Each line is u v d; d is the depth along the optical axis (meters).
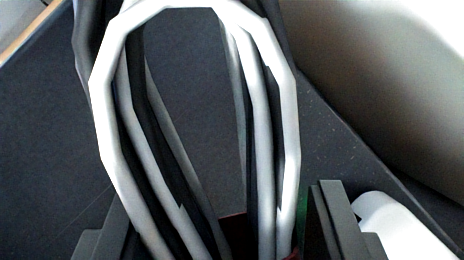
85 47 0.104
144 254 0.117
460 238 0.585
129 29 0.102
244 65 0.109
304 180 0.355
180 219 0.113
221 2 0.102
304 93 0.339
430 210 0.641
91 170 0.313
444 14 0.266
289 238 0.116
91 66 0.104
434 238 0.356
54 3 0.619
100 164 0.314
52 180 0.308
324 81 0.582
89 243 0.118
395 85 0.410
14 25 0.788
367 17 0.346
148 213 0.110
